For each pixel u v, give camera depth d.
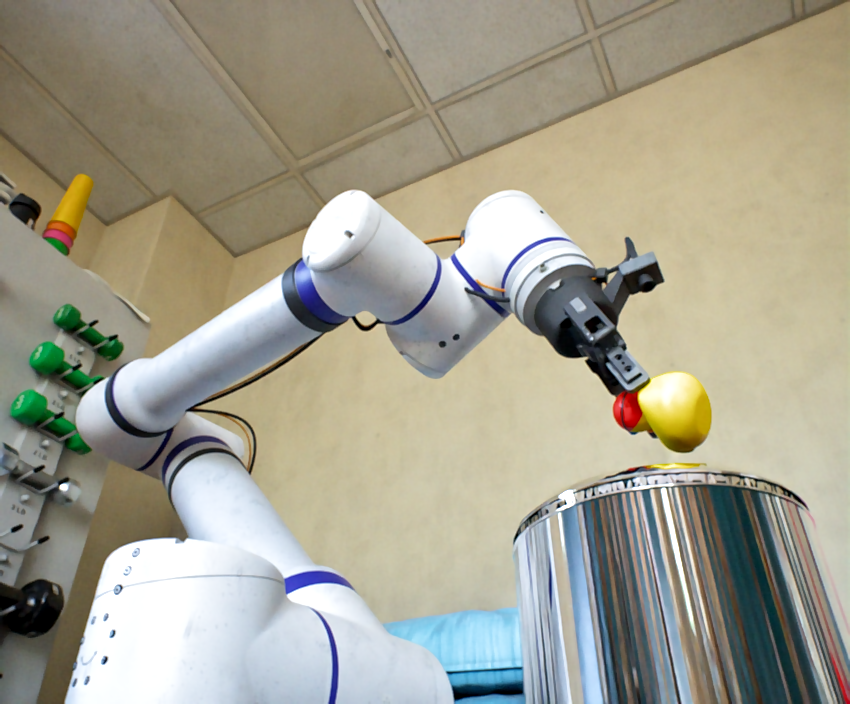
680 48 2.391
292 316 0.814
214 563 0.566
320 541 2.094
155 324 2.639
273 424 2.476
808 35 2.255
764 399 1.682
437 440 2.088
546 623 0.488
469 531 1.871
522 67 2.451
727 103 2.263
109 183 2.893
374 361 2.402
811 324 1.727
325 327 0.821
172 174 2.851
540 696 0.474
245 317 0.853
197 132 2.690
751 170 2.071
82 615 2.044
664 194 2.183
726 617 0.426
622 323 1.997
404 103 2.572
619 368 0.610
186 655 0.521
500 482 1.907
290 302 0.804
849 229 1.817
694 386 0.595
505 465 1.928
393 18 2.326
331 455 2.261
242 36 2.379
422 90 2.528
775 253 1.882
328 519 2.124
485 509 1.884
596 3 2.276
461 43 2.390
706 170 2.154
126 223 2.996
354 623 0.697
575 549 0.489
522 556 0.544
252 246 3.158
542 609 0.496
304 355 2.600
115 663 0.516
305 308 0.798
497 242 0.786
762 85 2.233
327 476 2.220
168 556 0.561
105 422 1.028
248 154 2.767
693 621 0.427
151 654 0.517
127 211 3.006
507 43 2.387
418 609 1.819
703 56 2.408
